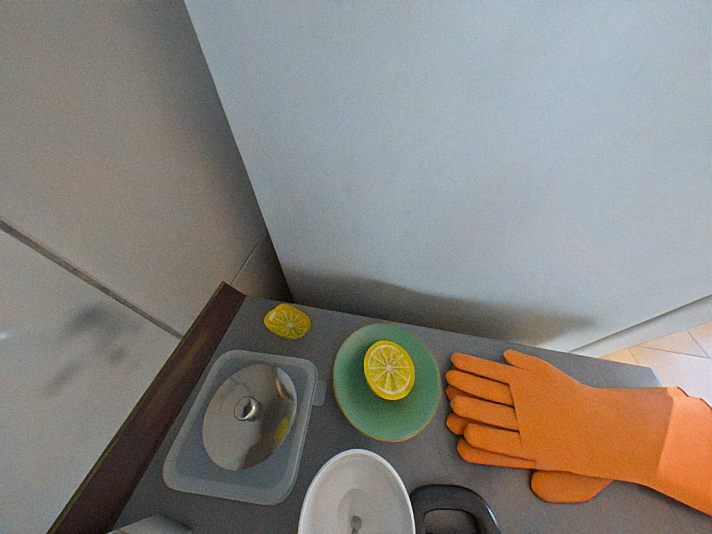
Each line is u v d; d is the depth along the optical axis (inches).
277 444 8.16
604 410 9.30
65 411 6.23
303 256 13.14
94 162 5.99
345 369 9.94
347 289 15.15
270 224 11.51
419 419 8.78
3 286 4.83
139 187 7.19
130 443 7.88
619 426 8.95
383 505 7.40
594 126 6.23
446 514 7.65
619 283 10.55
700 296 10.32
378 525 7.15
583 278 10.70
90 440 6.96
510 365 10.97
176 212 8.63
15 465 5.44
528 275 11.18
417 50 5.67
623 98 5.70
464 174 7.86
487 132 6.77
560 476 8.21
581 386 9.93
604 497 8.10
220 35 6.09
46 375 5.73
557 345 16.16
